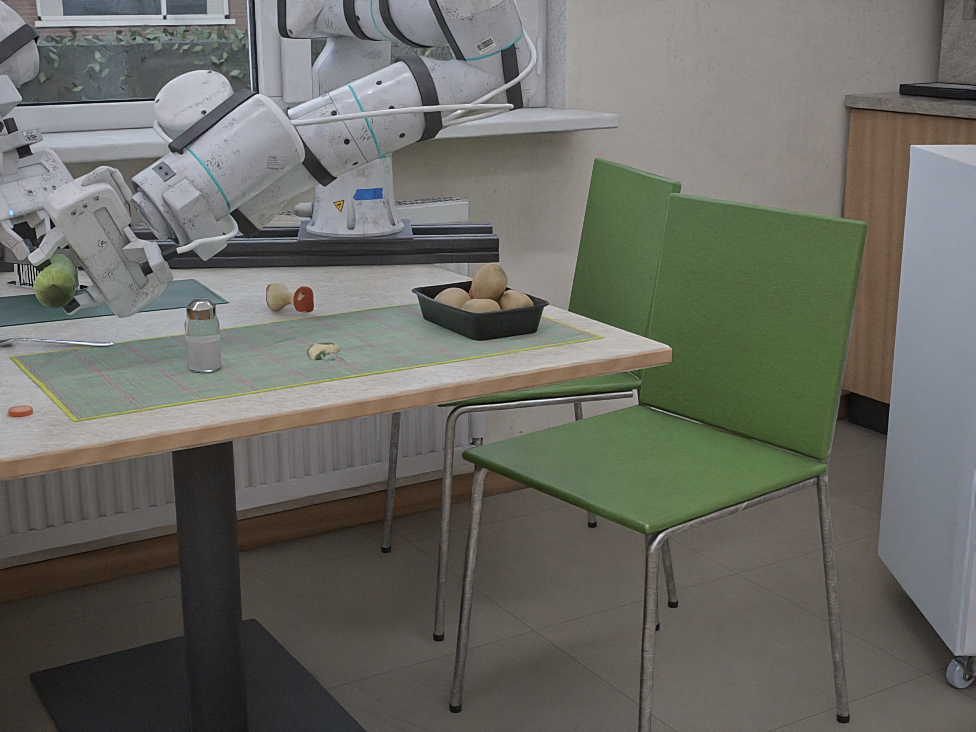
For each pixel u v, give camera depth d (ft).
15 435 4.376
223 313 6.029
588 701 7.540
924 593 7.969
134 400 4.735
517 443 7.126
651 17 10.370
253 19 9.105
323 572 9.219
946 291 7.573
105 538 9.052
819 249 6.807
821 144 11.589
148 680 7.659
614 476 6.639
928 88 11.226
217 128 5.262
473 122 9.155
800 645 8.181
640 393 7.761
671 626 8.427
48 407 4.670
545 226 10.309
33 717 7.388
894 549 8.500
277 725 7.187
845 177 11.826
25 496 8.376
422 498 10.268
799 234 6.899
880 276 11.534
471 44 5.785
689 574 9.177
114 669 7.785
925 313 7.909
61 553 8.917
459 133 9.095
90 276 5.308
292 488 9.321
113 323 5.851
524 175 10.105
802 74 11.295
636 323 8.349
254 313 6.028
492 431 10.494
